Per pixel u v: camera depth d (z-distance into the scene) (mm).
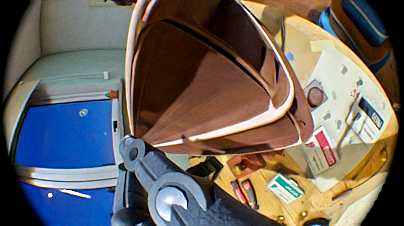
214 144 116
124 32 1033
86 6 474
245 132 74
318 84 116
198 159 442
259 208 207
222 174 332
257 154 216
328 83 107
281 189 161
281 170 181
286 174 169
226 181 317
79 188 203
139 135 193
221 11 158
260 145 84
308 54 131
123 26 970
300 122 57
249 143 90
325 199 72
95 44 885
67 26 443
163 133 127
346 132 75
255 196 225
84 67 639
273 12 164
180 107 62
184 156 540
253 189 234
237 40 67
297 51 148
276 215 159
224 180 324
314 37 112
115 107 655
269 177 202
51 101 329
